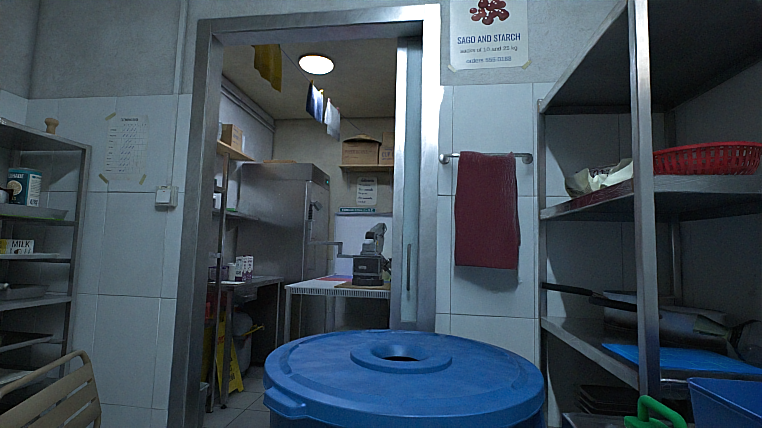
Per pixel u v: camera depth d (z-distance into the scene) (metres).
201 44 1.674
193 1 1.710
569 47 1.448
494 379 0.840
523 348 1.366
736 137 1.068
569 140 1.409
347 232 3.832
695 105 1.236
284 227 3.634
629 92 1.274
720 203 1.055
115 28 1.757
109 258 1.643
